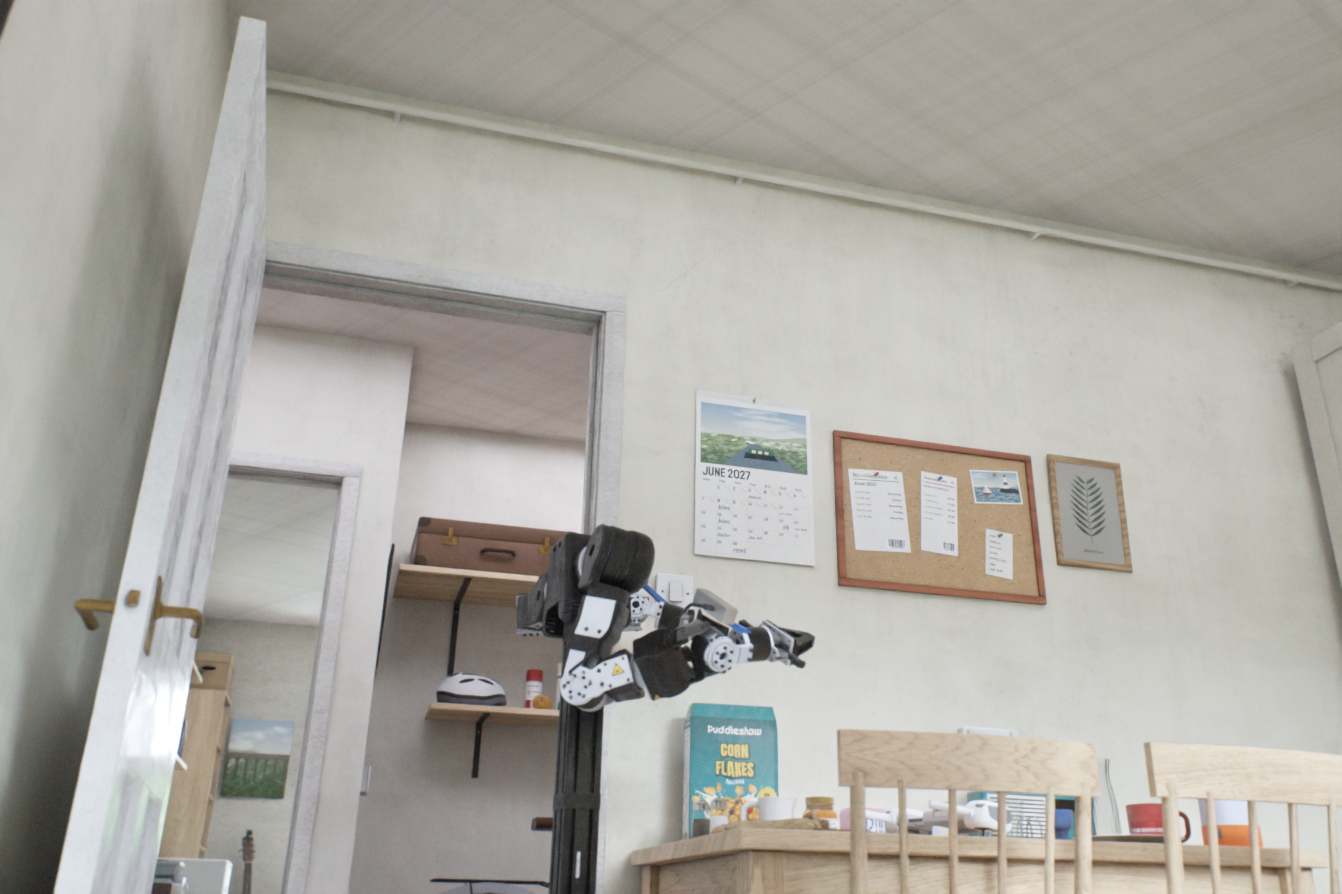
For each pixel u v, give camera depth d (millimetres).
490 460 4926
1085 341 3286
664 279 2969
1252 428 3339
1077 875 1738
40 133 1460
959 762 1719
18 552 1597
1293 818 1809
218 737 7838
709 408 2858
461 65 2848
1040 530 3002
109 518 2137
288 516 6070
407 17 2700
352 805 3609
